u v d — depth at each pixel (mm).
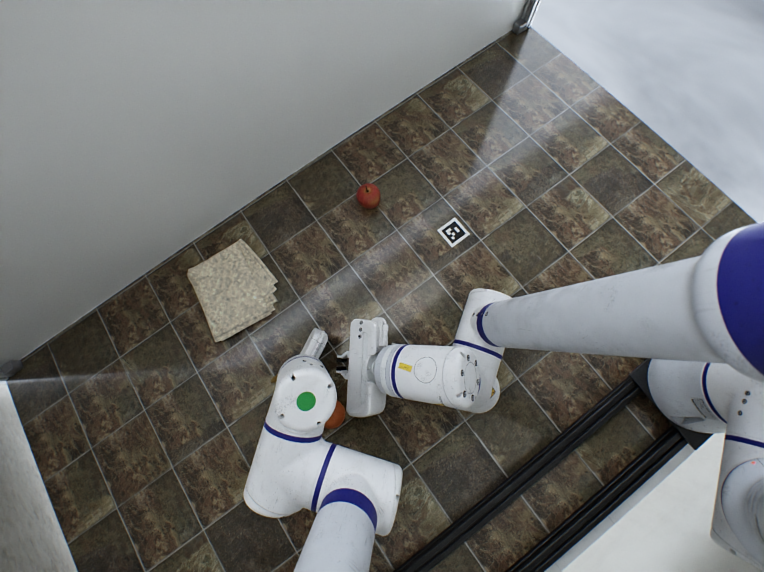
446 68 960
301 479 469
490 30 939
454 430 732
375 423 747
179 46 500
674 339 239
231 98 624
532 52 972
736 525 406
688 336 228
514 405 737
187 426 772
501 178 876
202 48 522
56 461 772
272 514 465
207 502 729
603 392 731
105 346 835
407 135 928
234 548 702
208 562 699
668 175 847
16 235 577
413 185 888
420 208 870
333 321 811
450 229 850
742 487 412
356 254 850
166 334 832
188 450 759
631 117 896
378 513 447
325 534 370
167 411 784
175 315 842
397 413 749
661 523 749
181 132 618
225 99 619
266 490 469
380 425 745
